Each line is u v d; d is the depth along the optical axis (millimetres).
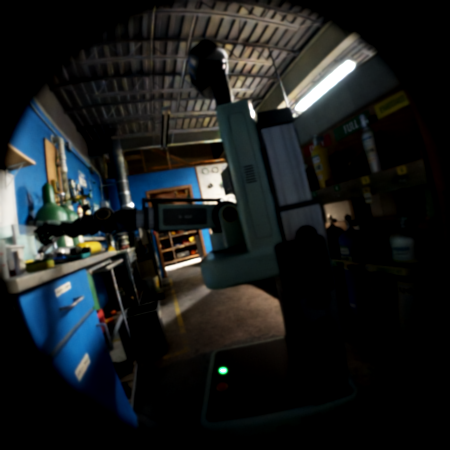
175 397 1018
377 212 1411
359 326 1217
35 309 408
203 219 728
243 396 679
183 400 988
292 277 557
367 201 983
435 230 718
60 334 485
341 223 1717
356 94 1334
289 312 921
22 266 582
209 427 565
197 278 3764
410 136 1033
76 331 585
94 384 562
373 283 1063
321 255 554
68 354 486
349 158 1481
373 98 1226
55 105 2395
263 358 877
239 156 587
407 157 971
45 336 410
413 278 869
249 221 587
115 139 3716
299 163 587
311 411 548
